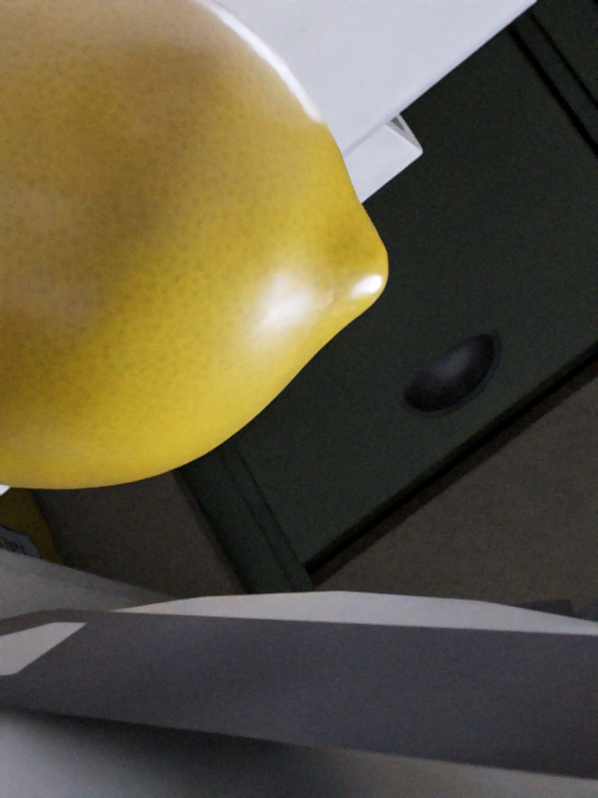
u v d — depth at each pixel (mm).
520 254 1783
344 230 234
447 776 72
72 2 227
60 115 219
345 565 1797
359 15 313
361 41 318
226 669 74
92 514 1877
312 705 67
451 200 1828
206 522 1835
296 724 65
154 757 73
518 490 1735
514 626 85
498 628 85
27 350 222
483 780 71
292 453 1848
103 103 220
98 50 223
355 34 316
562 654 65
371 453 1809
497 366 1769
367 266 235
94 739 75
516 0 328
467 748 58
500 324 1777
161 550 1833
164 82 224
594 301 1740
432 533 1764
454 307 1802
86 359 223
